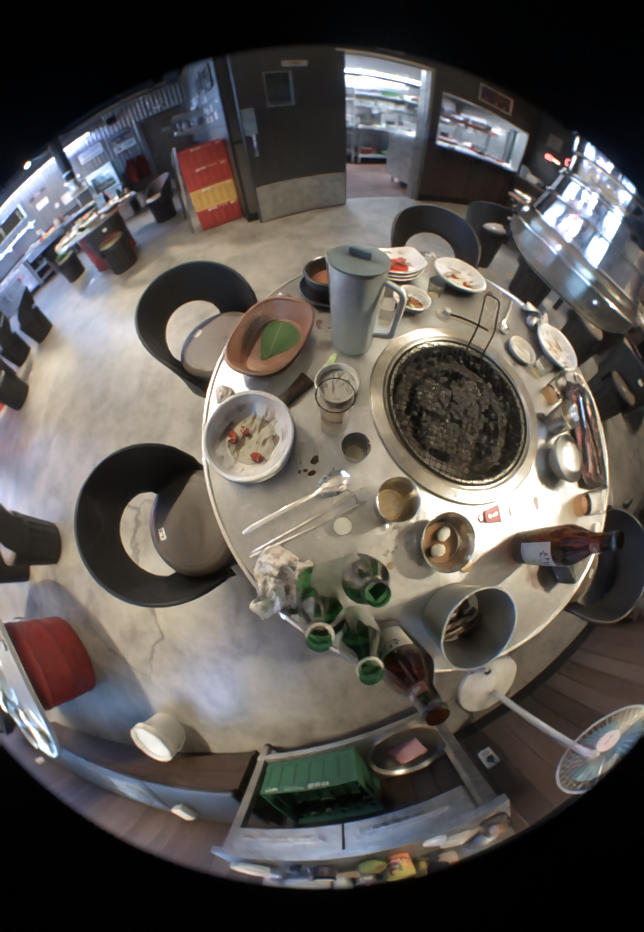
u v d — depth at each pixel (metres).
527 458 0.487
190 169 1.112
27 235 1.221
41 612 1.036
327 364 0.555
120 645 1.020
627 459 1.149
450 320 0.590
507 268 1.624
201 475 0.798
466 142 1.735
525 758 0.366
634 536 0.483
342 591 0.452
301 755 0.745
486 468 0.517
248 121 0.703
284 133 0.922
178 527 0.758
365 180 2.167
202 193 1.432
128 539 1.173
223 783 0.547
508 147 1.603
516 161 1.056
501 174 1.365
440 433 0.554
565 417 0.481
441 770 0.588
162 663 1.005
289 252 1.646
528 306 0.542
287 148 1.091
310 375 0.556
